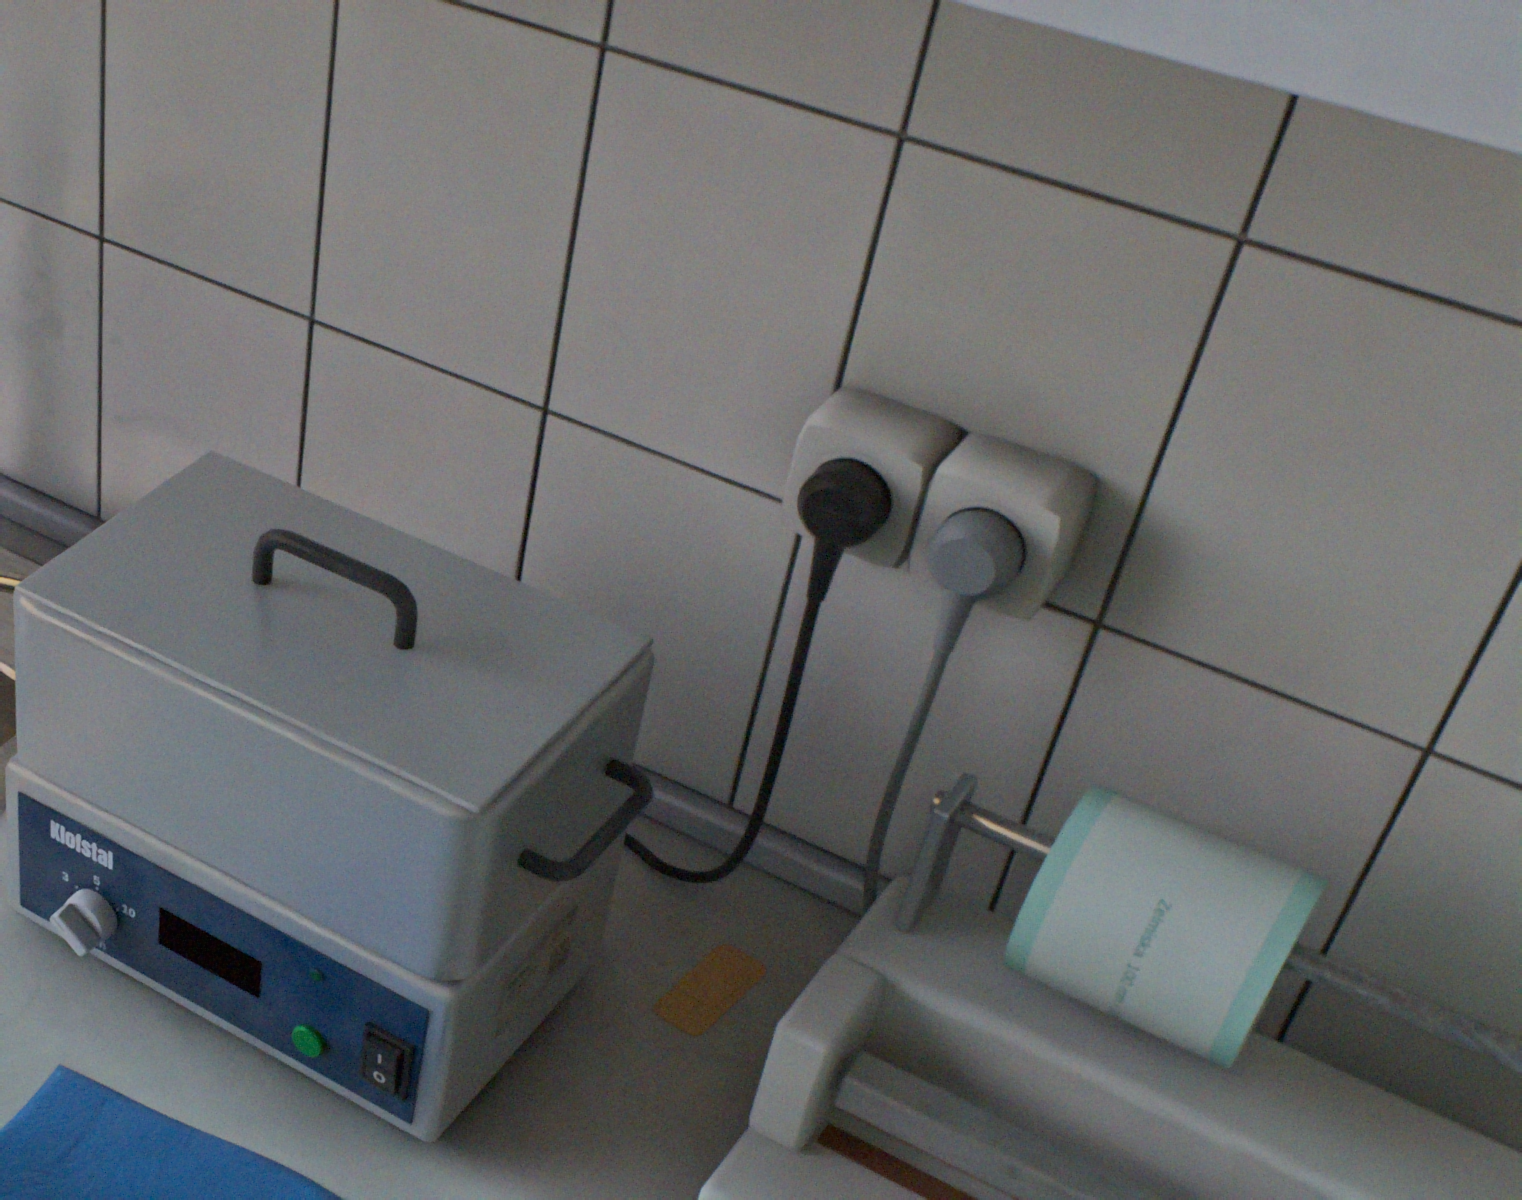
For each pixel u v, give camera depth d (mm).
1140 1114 988
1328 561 991
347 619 1058
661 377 1151
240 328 1307
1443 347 916
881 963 1041
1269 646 1028
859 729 1190
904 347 1061
